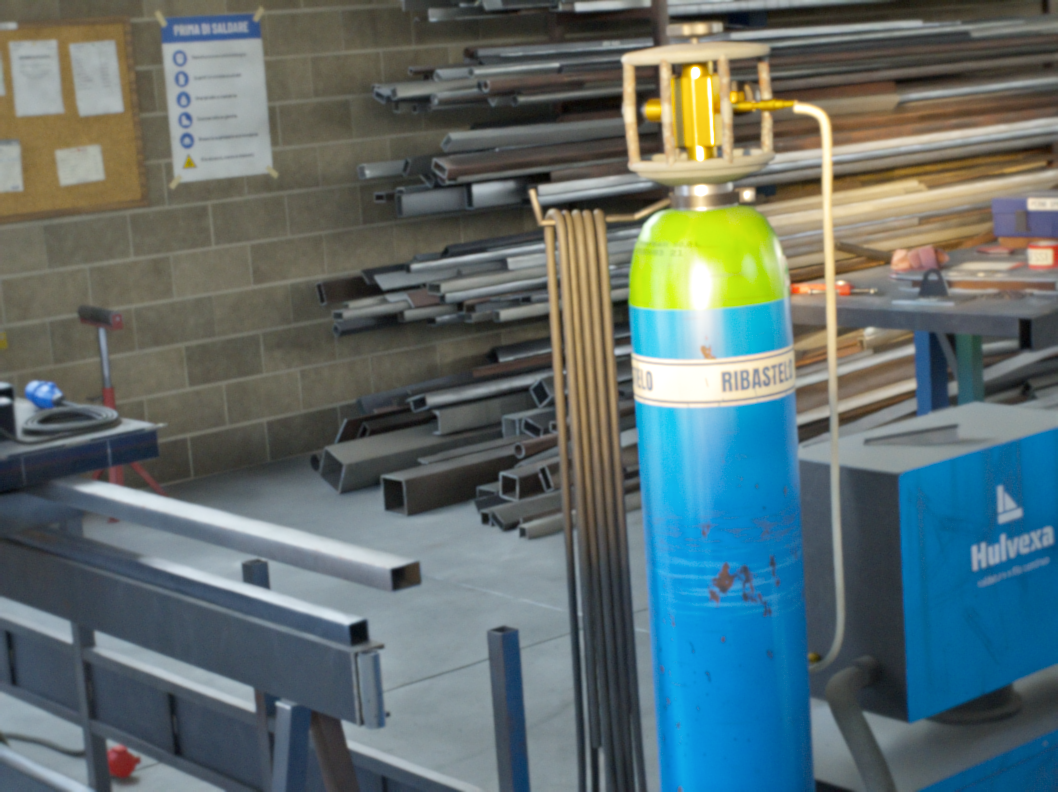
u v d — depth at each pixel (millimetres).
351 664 3196
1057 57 11258
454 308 9044
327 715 3380
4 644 5042
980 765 3142
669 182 2860
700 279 2820
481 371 9543
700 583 2898
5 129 8350
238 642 3453
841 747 3246
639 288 2883
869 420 8700
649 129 9448
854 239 10399
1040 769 3244
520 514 7753
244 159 9094
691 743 2954
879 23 10850
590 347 2893
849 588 3162
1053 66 12372
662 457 2896
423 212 9004
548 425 8597
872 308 6039
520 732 3522
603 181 9383
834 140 10295
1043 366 9672
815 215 10383
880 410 9023
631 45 9675
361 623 3241
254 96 9097
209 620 3517
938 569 3123
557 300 2940
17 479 3832
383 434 8746
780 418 2885
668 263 2839
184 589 3587
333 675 3241
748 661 2910
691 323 2831
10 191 8387
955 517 3139
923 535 3093
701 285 2821
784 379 2886
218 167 9013
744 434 2856
